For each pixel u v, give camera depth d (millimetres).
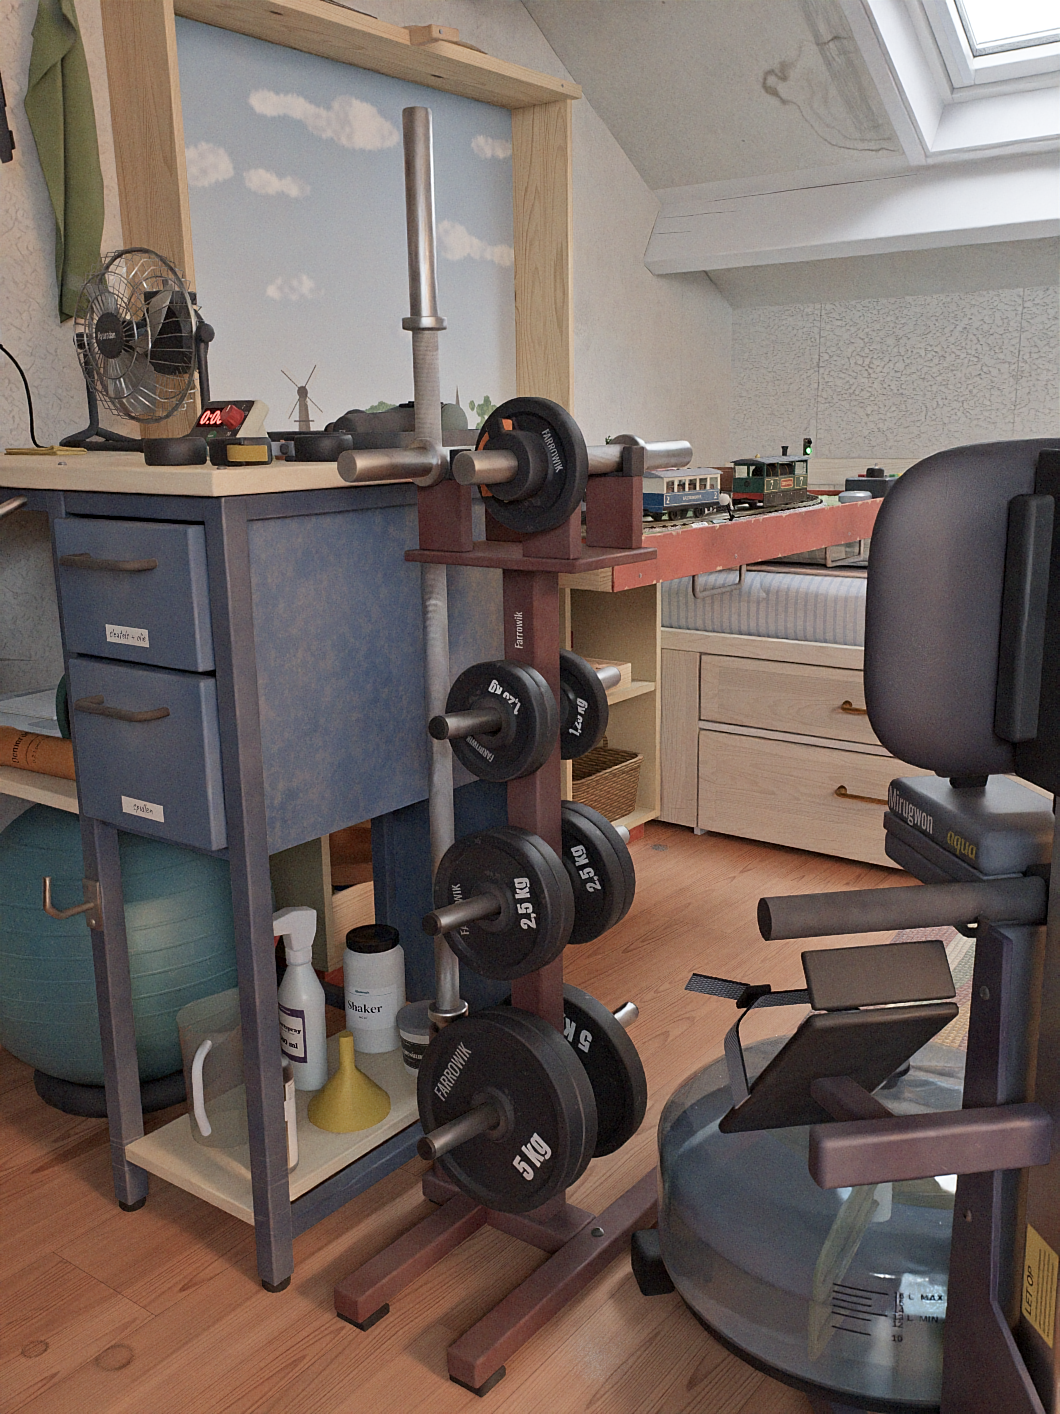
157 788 1379
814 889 2641
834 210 3032
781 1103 1104
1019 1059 1015
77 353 1896
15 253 1972
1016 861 975
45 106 1918
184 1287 1474
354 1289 1399
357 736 1459
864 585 2668
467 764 1364
